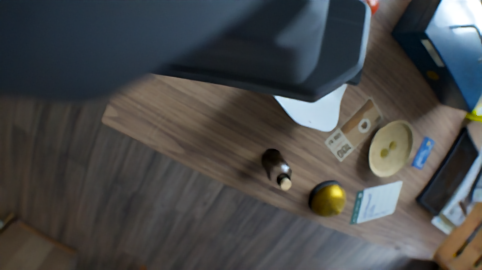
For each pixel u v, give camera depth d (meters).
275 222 1.551
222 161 0.394
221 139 0.380
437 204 0.557
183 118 0.356
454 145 0.494
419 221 0.588
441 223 0.630
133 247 1.424
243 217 1.484
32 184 1.118
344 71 0.073
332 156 0.433
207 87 0.347
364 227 0.532
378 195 0.499
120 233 1.364
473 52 0.315
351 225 0.517
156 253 1.475
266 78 0.077
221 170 0.400
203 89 0.346
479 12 0.288
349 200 0.484
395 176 0.491
